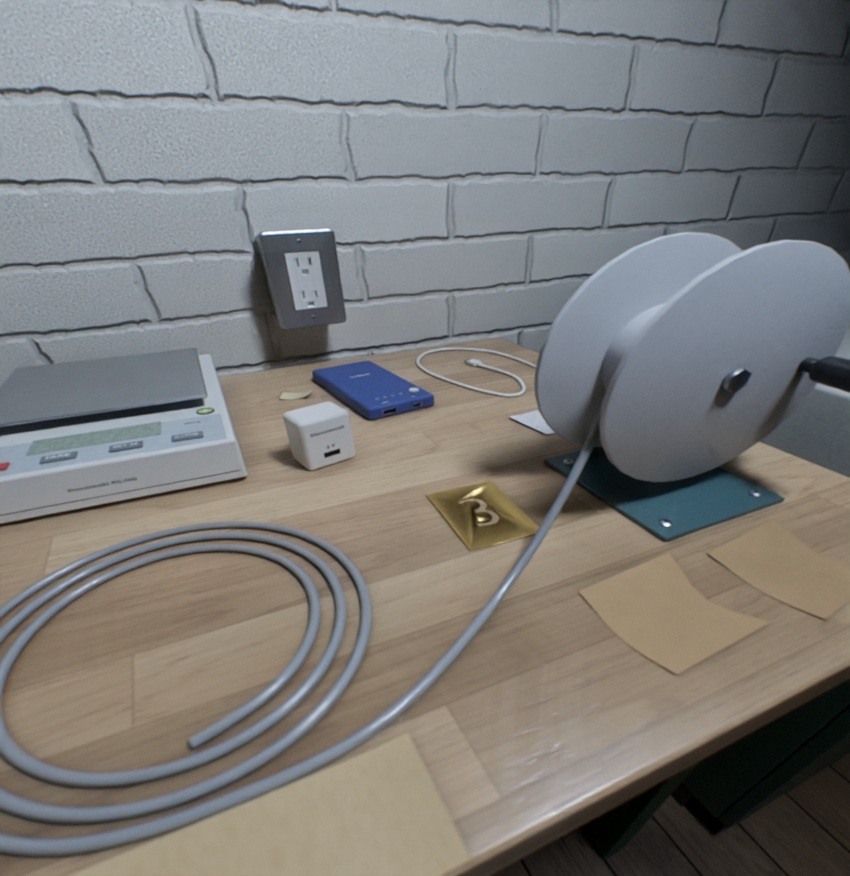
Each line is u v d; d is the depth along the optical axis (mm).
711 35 579
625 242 704
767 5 584
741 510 313
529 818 167
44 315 486
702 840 812
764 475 355
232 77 437
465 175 563
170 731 197
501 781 178
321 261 511
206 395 385
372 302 610
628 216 680
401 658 225
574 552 286
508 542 296
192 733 196
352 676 214
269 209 507
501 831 164
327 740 192
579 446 400
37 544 304
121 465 322
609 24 529
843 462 493
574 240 669
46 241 453
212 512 330
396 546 295
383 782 178
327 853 159
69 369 445
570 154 597
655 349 236
